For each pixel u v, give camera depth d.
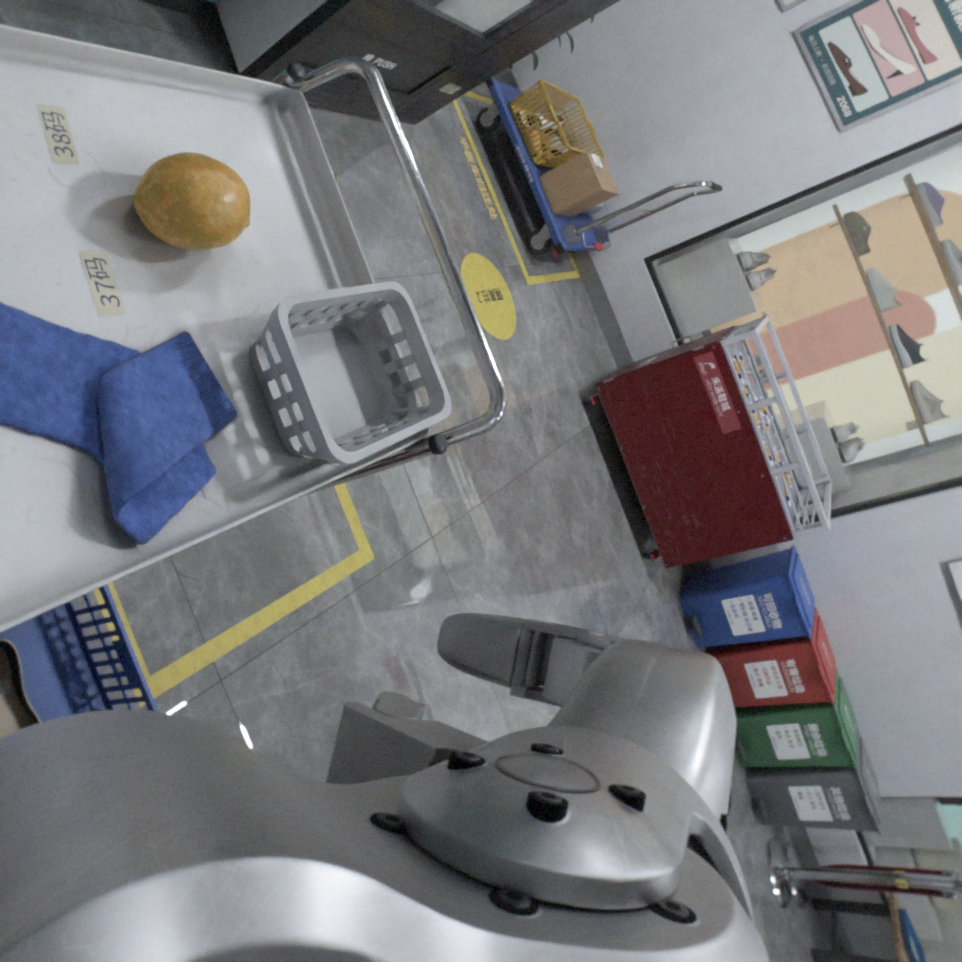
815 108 3.046
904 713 3.185
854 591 3.245
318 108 2.273
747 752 3.244
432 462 2.110
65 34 1.507
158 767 0.059
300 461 0.564
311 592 1.557
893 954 3.362
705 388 2.860
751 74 3.164
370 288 0.616
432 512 2.024
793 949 3.054
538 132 3.138
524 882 0.065
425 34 2.008
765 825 3.298
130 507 0.415
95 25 1.591
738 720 3.252
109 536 0.409
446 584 1.957
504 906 0.061
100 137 0.505
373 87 0.696
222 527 0.454
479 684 1.910
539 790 0.076
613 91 3.510
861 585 3.225
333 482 0.725
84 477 0.410
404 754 0.149
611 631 2.654
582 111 3.534
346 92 2.190
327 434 0.509
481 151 3.260
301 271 0.648
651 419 2.995
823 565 3.308
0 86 0.446
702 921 0.066
